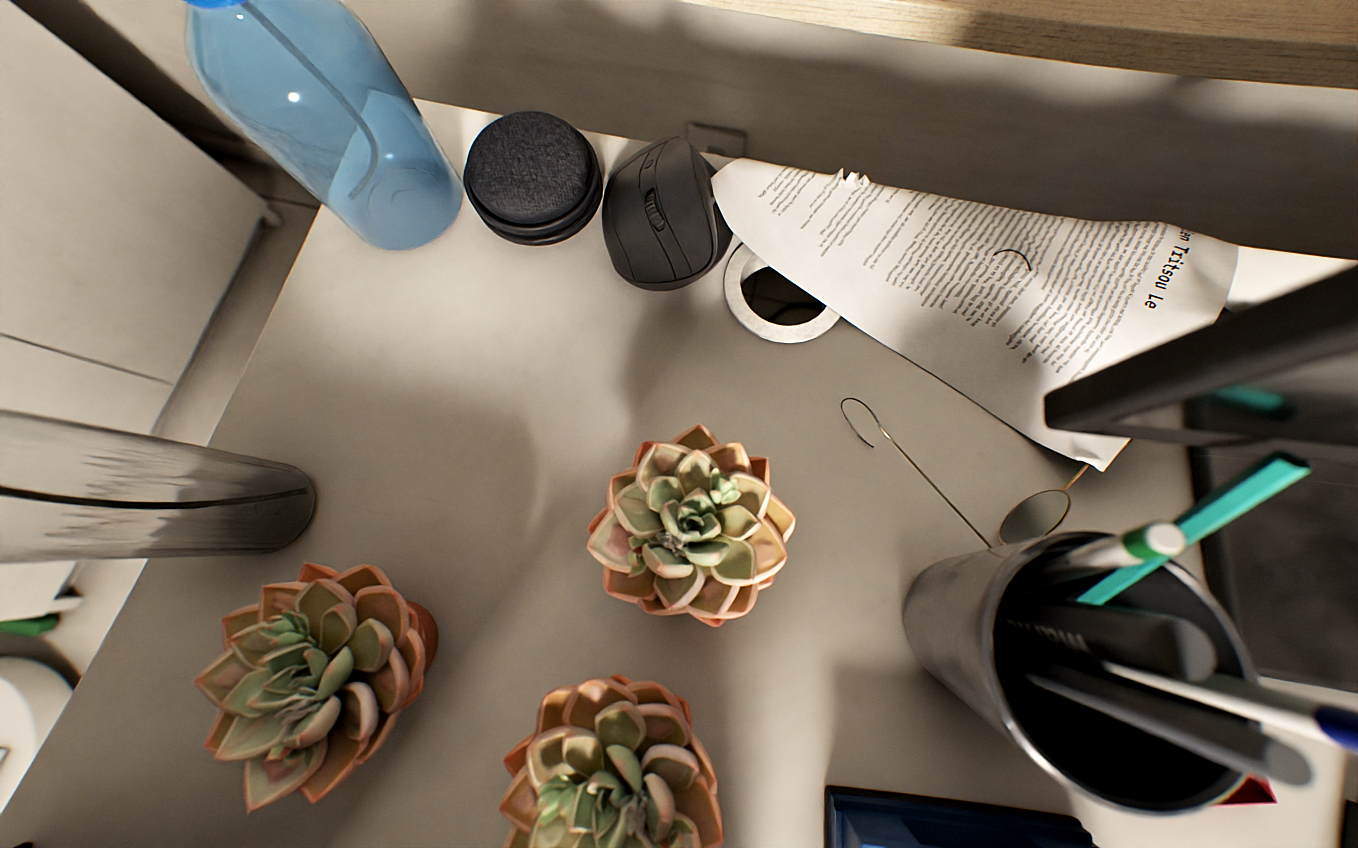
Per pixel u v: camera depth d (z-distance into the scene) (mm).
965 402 312
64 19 946
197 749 269
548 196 300
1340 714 138
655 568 215
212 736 213
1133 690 156
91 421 900
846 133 771
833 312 325
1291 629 269
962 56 630
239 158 1205
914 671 275
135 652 281
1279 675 265
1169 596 201
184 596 287
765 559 232
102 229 860
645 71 747
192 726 272
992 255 309
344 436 309
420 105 369
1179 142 680
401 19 760
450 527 295
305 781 211
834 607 283
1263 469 155
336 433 310
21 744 844
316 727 201
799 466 303
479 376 318
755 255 340
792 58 678
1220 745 129
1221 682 164
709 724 270
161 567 291
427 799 262
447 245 341
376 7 752
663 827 192
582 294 331
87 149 827
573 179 303
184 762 268
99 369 894
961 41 323
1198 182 729
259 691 214
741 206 338
